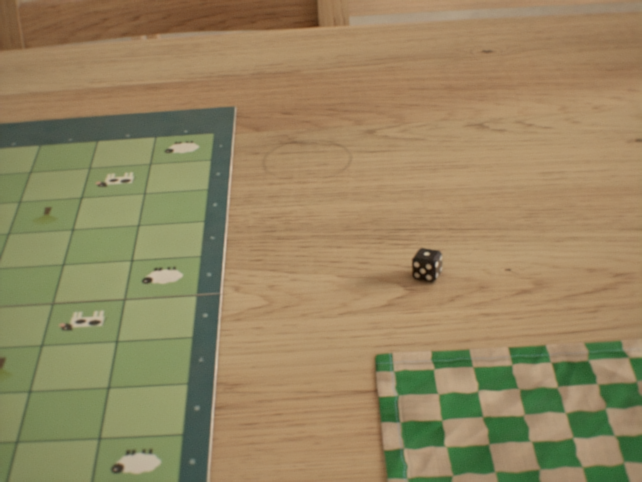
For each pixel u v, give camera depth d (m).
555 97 1.050
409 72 1.108
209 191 0.941
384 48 1.157
